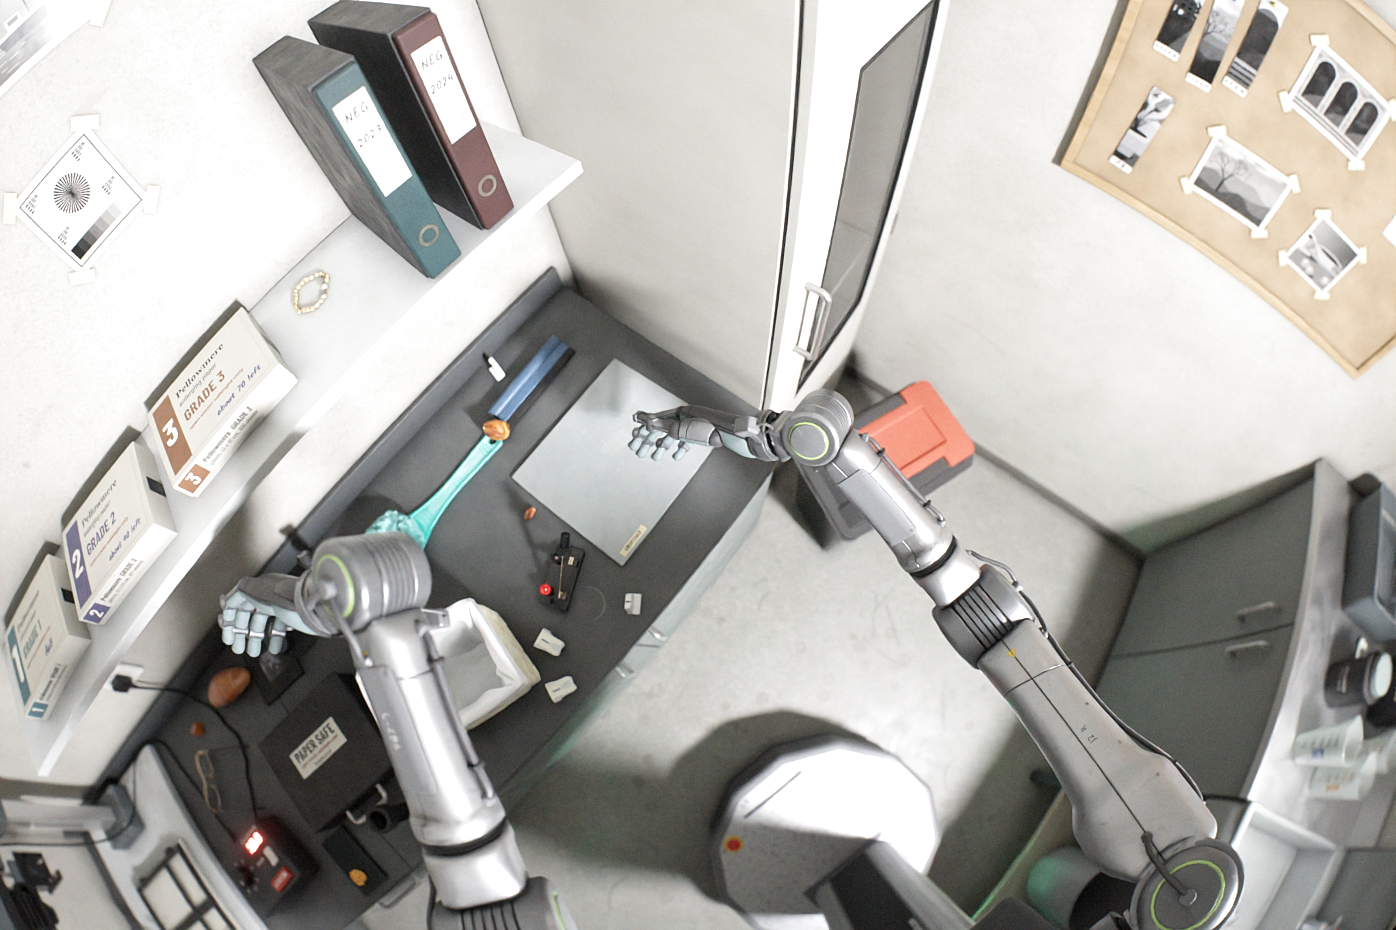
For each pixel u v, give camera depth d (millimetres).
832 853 913
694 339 1032
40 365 395
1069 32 638
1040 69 726
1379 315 373
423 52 437
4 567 382
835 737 1152
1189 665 760
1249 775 360
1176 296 780
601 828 1200
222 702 713
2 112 257
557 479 933
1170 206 681
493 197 608
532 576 853
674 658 1466
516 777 861
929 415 1248
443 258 595
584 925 1018
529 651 786
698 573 1073
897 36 568
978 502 1567
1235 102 471
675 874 1099
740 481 898
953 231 1134
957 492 1599
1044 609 1336
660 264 903
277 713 737
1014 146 874
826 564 1554
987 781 1093
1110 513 1320
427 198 534
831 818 967
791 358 956
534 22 629
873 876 757
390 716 317
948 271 1230
